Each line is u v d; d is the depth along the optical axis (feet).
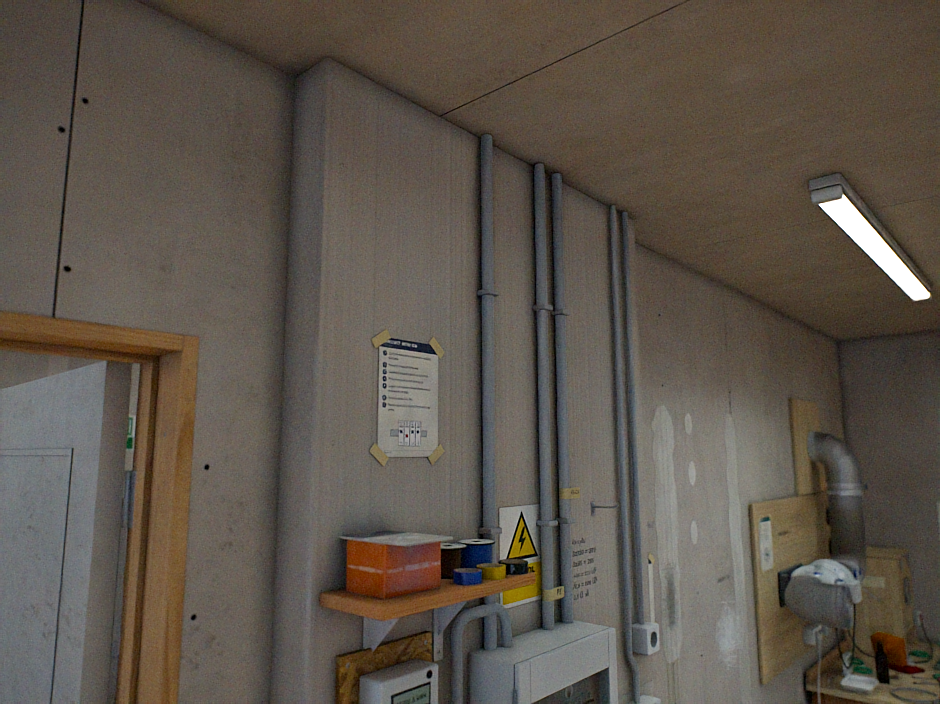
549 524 4.685
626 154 5.019
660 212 6.233
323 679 3.321
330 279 3.612
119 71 3.203
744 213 6.265
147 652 3.180
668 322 7.545
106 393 3.499
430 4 3.336
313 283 3.605
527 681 3.886
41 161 2.909
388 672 3.483
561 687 4.126
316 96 3.794
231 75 3.659
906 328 12.121
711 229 6.712
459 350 4.338
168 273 3.281
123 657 3.264
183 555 3.185
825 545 11.091
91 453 3.524
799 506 10.256
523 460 4.728
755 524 8.768
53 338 2.926
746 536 8.649
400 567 3.271
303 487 3.457
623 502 5.607
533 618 4.627
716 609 7.715
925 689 9.476
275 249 3.755
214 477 3.349
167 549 3.162
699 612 7.369
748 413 9.175
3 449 4.834
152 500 3.326
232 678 3.311
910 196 5.858
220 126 3.577
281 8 3.363
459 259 4.432
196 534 3.251
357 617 3.514
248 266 3.616
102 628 3.367
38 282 2.852
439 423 4.129
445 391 4.199
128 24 3.260
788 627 9.314
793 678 9.429
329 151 3.698
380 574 3.211
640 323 7.024
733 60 3.819
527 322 4.937
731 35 3.590
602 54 3.758
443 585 3.521
